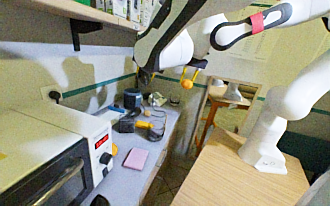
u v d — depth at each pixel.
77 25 0.607
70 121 0.405
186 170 1.643
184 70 0.725
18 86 0.491
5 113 0.396
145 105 1.107
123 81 1.136
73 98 0.721
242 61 1.057
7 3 0.398
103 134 0.414
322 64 0.473
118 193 0.456
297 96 0.480
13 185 0.229
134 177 0.517
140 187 0.485
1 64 0.436
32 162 0.268
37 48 0.516
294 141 1.074
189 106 1.336
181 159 1.625
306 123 1.082
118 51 0.975
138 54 0.345
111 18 0.510
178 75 1.254
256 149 0.654
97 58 0.807
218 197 0.504
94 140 0.381
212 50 1.092
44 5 0.317
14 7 0.431
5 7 0.413
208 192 0.516
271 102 0.563
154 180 0.848
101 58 0.837
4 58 0.439
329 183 0.126
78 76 0.716
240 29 0.492
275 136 0.602
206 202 0.481
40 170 0.259
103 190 0.458
